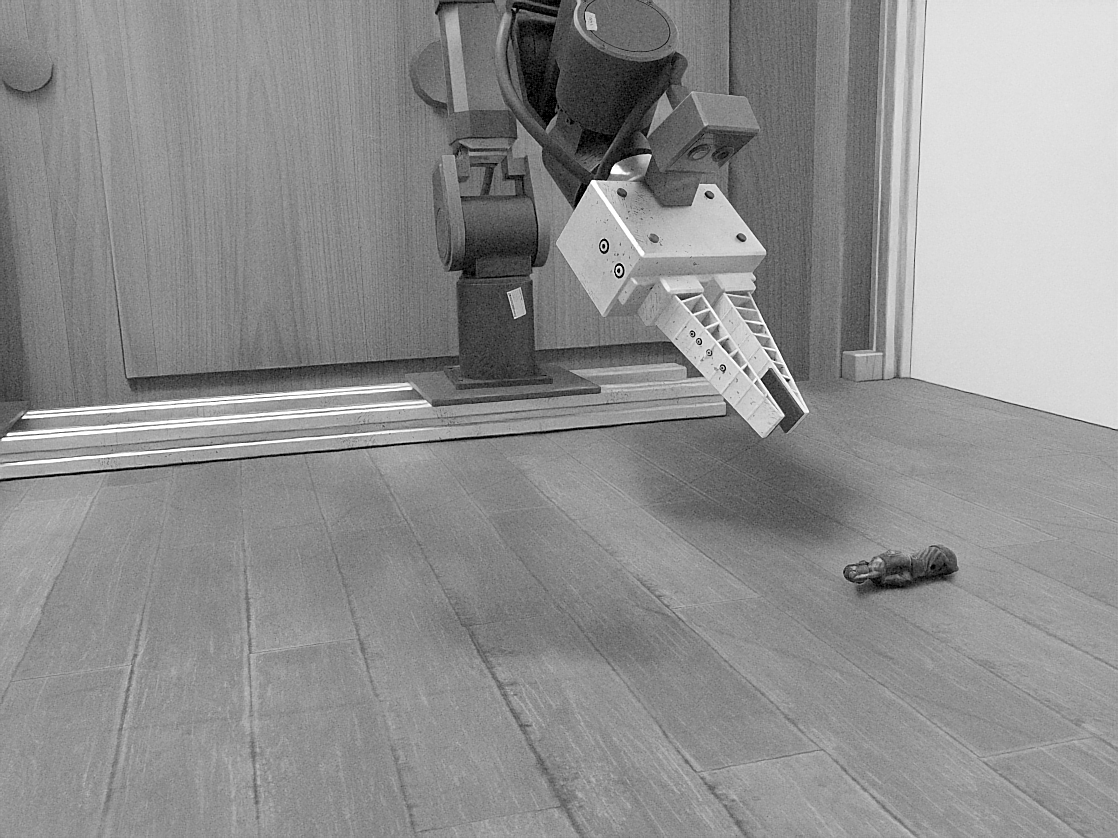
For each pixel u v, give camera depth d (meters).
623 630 0.492
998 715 0.405
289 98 1.117
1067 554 0.575
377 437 0.865
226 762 0.388
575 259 0.625
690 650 0.468
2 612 0.539
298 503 0.714
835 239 1.265
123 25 1.064
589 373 0.998
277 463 0.824
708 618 0.503
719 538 0.616
